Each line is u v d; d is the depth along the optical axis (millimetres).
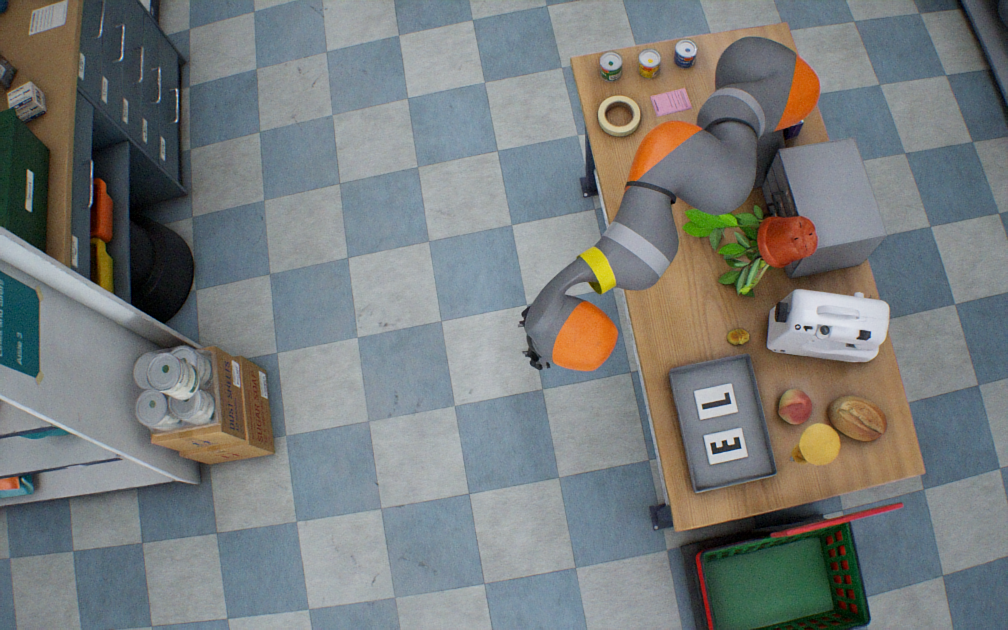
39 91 2317
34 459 2389
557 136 3136
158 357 2276
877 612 2563
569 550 2719
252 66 3353
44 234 2185
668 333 2098
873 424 1918
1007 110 3016
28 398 1939
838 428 1957
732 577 2504
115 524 2867
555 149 3122
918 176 2971
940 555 2592
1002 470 2647
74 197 2309
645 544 2702
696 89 2280
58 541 2865
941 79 3075
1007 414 2698
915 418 2730
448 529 2772
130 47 2845
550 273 2989
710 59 2304
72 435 2400
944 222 2913
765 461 1984
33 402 1958
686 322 2101
